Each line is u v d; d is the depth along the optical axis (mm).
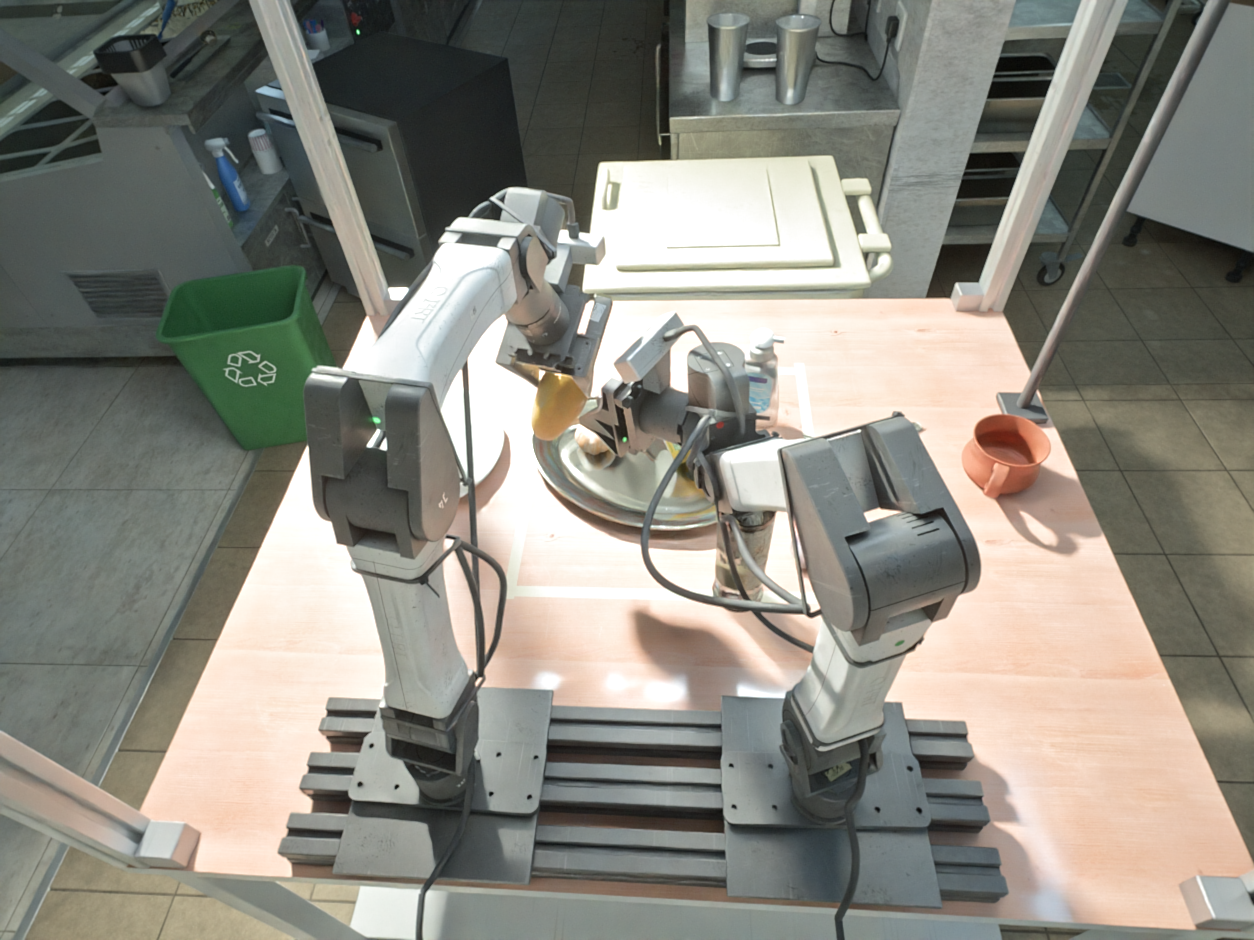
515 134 2632
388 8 3673
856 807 727
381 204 2417
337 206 1252
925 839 721
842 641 532
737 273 1426
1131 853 744
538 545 1036
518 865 726
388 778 779
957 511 474
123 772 1780
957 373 1219
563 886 753
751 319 1342
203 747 870
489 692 846
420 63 2469
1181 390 2426
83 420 2622
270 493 2346
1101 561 969
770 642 919
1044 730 829
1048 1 2285
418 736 688
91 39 3387
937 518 476
